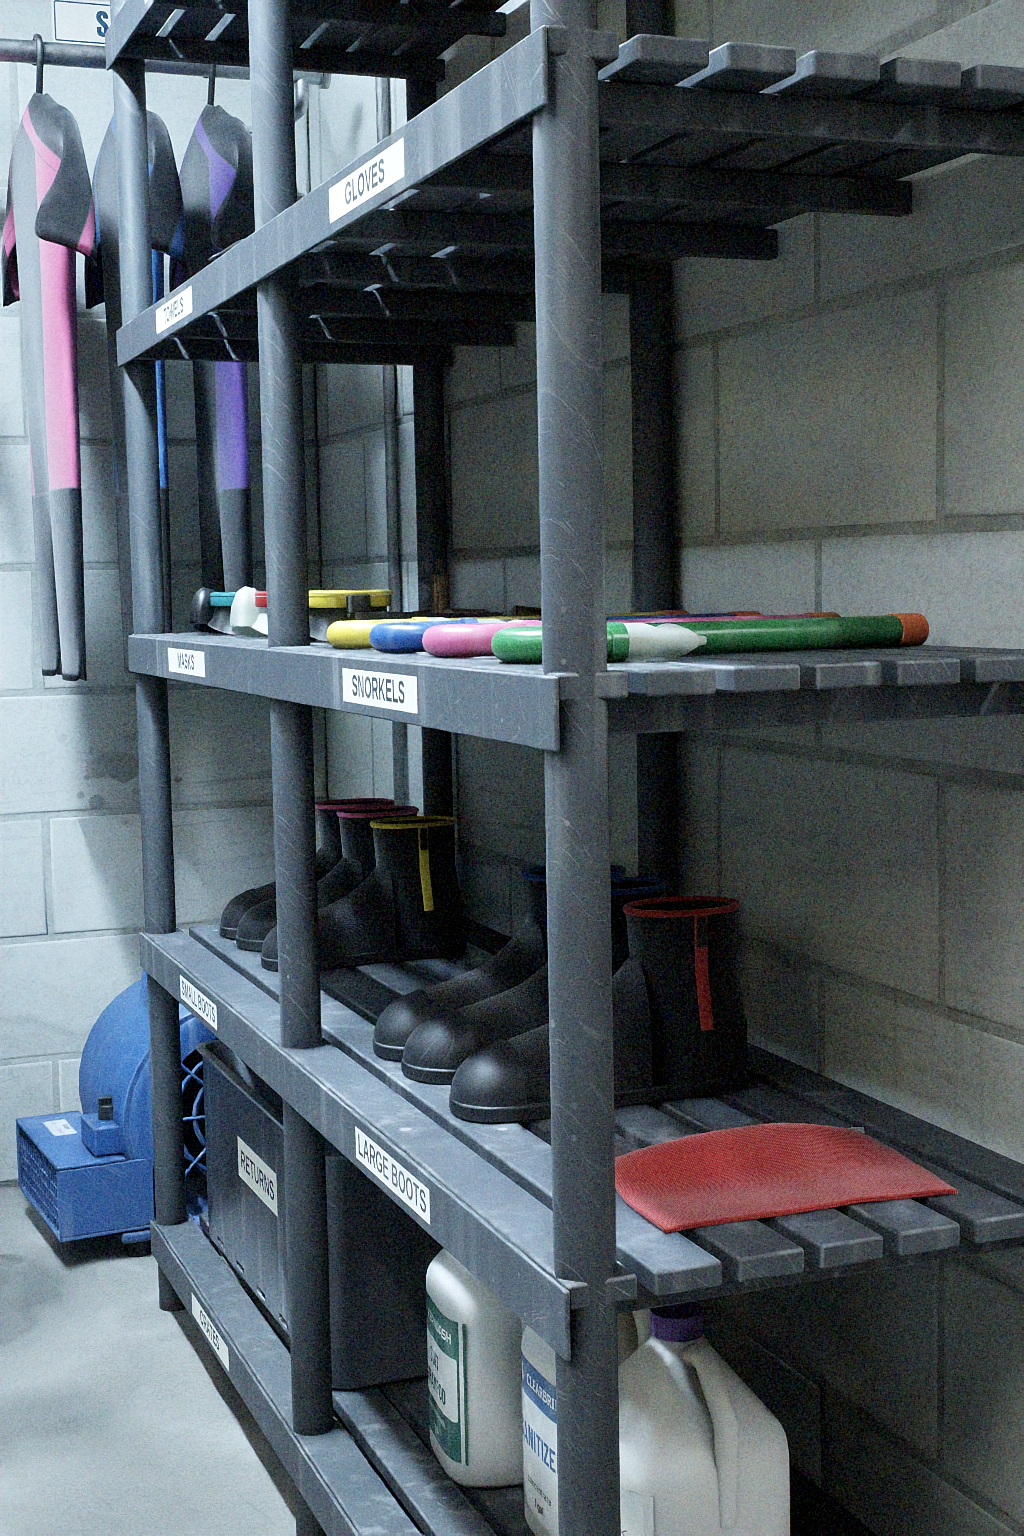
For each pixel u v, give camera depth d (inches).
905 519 66.48
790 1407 77.32
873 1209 56.58
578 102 48.45
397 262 77.01
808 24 70.57
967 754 63.74
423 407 107.23
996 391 61.23
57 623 115.94
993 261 61.15
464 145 53.17
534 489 97.25
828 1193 57.63
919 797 66.47
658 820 82.56
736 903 69.83
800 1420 76.61
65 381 108.34
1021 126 55.25
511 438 99.76
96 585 128.53
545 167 48.71
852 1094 69.18
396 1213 83.50
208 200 112.26
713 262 78.35
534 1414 69.42
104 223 116.12
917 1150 62.67
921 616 63.75
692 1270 52.24
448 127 54.26
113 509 128.53
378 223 67.34
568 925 50.34
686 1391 60.77
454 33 100.21
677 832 84.16
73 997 130.14
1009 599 61.21
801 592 73.27
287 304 75.07
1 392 125.40
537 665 54.39
